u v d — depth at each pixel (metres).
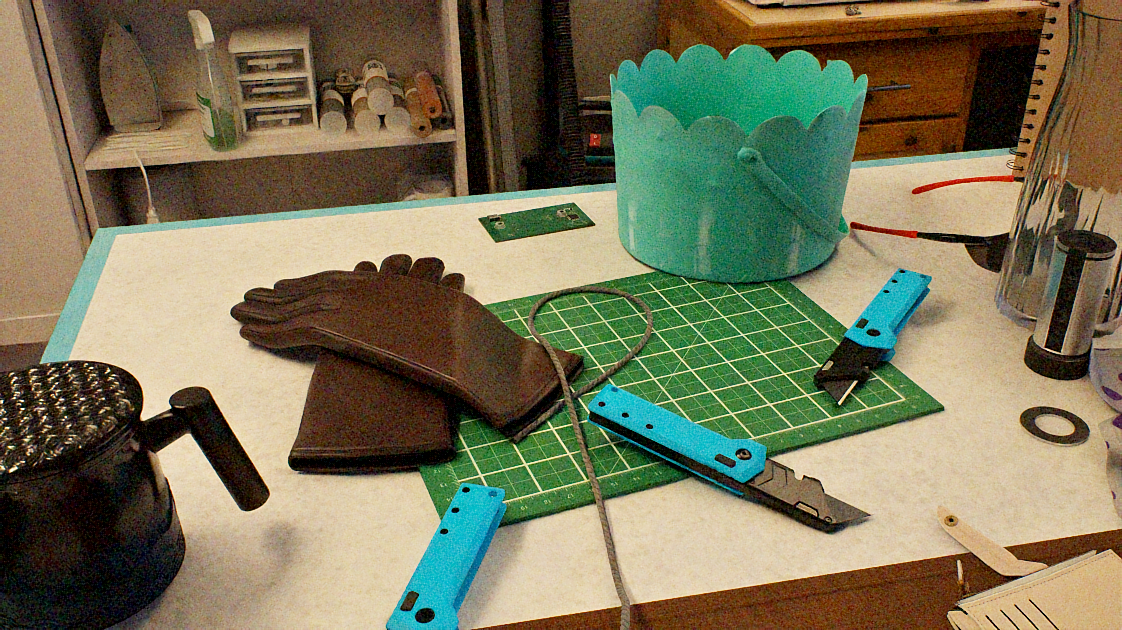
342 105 2.335
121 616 0.469
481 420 0.614
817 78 0.825
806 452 0.590
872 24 1.939
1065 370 0.645
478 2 2.232
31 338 2.249
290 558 0.521
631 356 0.668
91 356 0.688
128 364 0.679
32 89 2.006
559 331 0.701
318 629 0.480
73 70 2.170
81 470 0.435
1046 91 0.882
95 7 2.313
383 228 0.853
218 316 0.731
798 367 0.659
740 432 0.601
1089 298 0.623
